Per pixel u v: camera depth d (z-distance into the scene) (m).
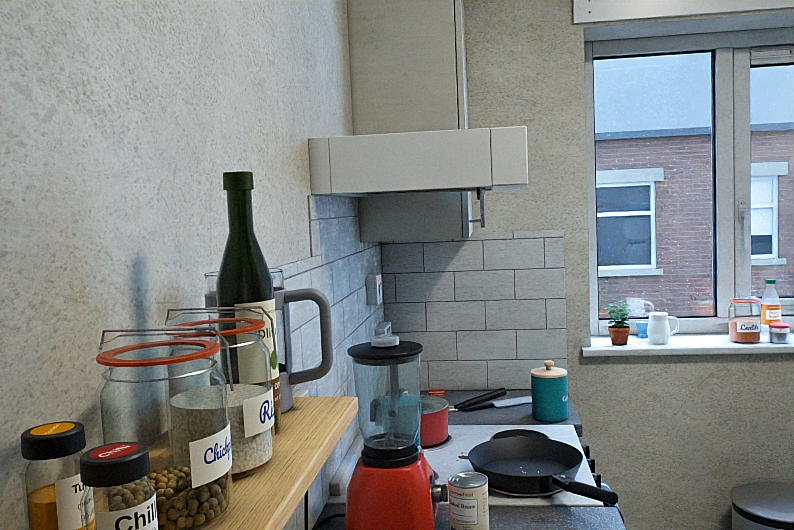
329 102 1.754
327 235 1.659
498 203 2.409
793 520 2.061
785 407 2.348
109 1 0.736
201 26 0.974
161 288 0.830
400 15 2.004
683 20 2.291
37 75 0.613
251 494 0.626
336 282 1.738
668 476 2.414
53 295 0.625
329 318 0.876
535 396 2.087
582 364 2.419
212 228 0.988
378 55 2.021
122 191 0.749
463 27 2.138
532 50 2.353
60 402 0.630
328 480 1.589
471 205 2.376
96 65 0.707
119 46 0.753
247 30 1.163
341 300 1.795
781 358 2.336
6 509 0.557
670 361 2.381
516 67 2.364
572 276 2.398
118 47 0.751
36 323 0.601
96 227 0.697
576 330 2.412
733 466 2.385
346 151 1.522
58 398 0.627
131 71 0.777
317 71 1.639
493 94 2.381
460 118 2.009
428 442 1.872
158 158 0.833
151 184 0.814
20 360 0.579
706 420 2.383
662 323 2.387
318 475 1.502
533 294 2.414
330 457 1.616
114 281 0.727
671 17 2.291
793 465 2.360
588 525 1.403
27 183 0.595
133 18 0.785
